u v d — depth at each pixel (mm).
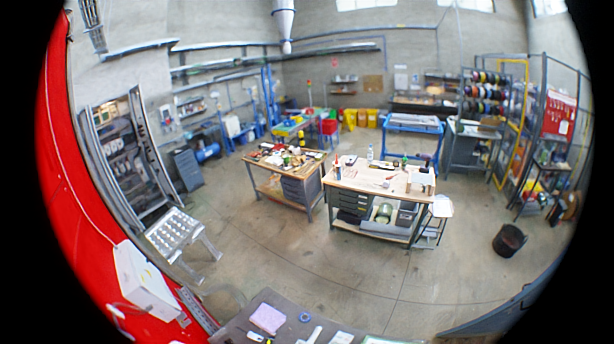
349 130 5162
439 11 3215
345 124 5612
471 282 747
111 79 1440
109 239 267
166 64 2422
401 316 765
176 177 2828
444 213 1301
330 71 5668
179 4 2744
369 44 4512
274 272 1436
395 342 272
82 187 240
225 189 2927
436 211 1362
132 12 1404
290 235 1956
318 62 5765
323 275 1387
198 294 985
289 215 2302
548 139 738
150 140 1706
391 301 956
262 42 5267
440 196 1522
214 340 279
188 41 3327
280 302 596
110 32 1139
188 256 1455
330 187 1716
